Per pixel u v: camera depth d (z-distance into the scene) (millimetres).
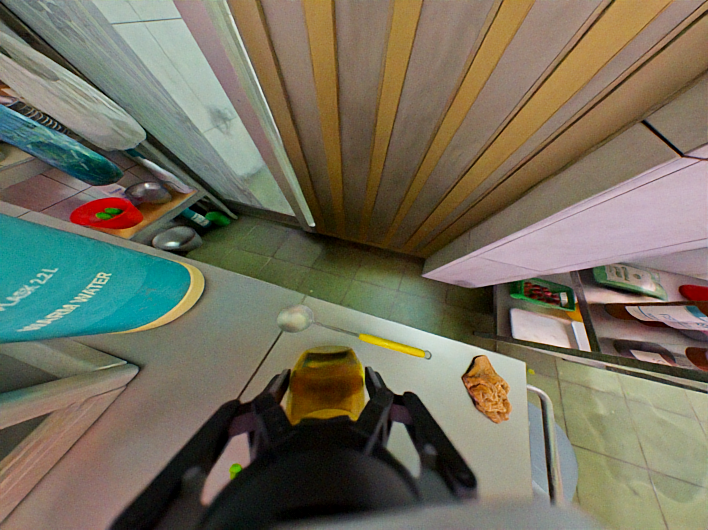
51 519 134
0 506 128
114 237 279
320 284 911
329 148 473
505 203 489
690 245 317
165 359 192
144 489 56
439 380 190
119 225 677
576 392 695
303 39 294
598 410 666
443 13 234
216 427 81
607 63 229
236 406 96
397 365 196
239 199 1032
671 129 226
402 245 948
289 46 307
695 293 469
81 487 143
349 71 317
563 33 224
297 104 397
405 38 256
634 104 257
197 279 228
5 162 437
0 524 132
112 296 145
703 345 413
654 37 210
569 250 420
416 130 381
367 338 195
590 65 235
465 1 221
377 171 503
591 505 541
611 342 410
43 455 139
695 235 297
